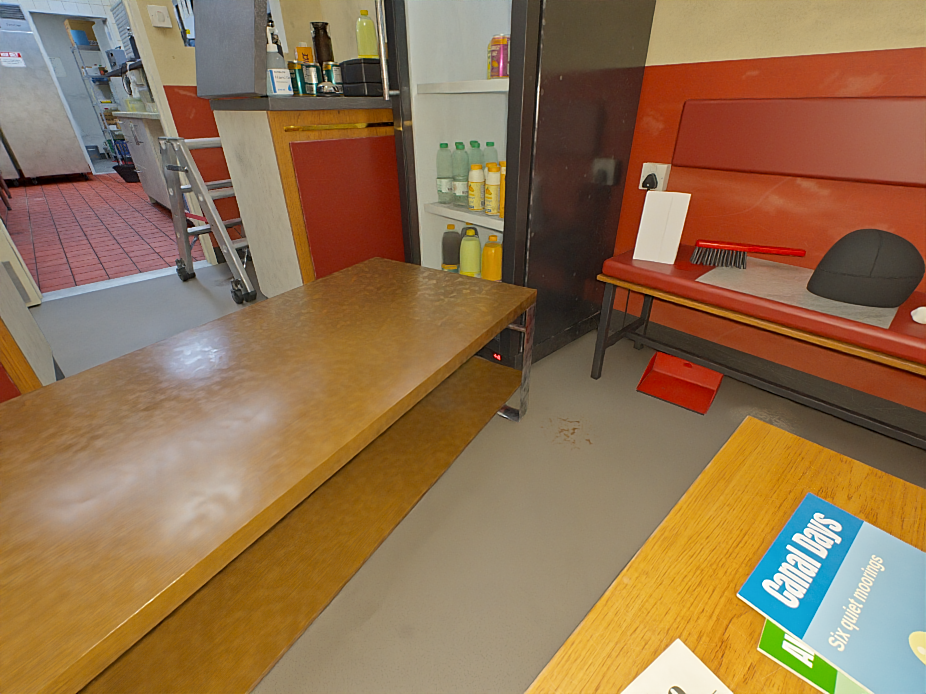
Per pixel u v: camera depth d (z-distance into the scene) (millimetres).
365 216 1689
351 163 1573
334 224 1614
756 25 1211
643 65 1414
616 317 1876
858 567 462
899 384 1252
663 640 410
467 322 1020
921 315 955
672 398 1482
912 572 457
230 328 1003
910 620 415
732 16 1242
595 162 1429
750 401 1464
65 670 396
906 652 391
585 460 1233
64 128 5678
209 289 2420
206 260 2859
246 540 539
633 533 1024
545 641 821
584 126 1322
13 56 5175
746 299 1115
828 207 1232
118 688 620
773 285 1167
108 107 8442
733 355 1568
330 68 1575
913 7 999
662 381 1571
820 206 1244
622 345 1810
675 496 1118
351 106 1483
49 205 4570
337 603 889
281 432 680
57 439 671
